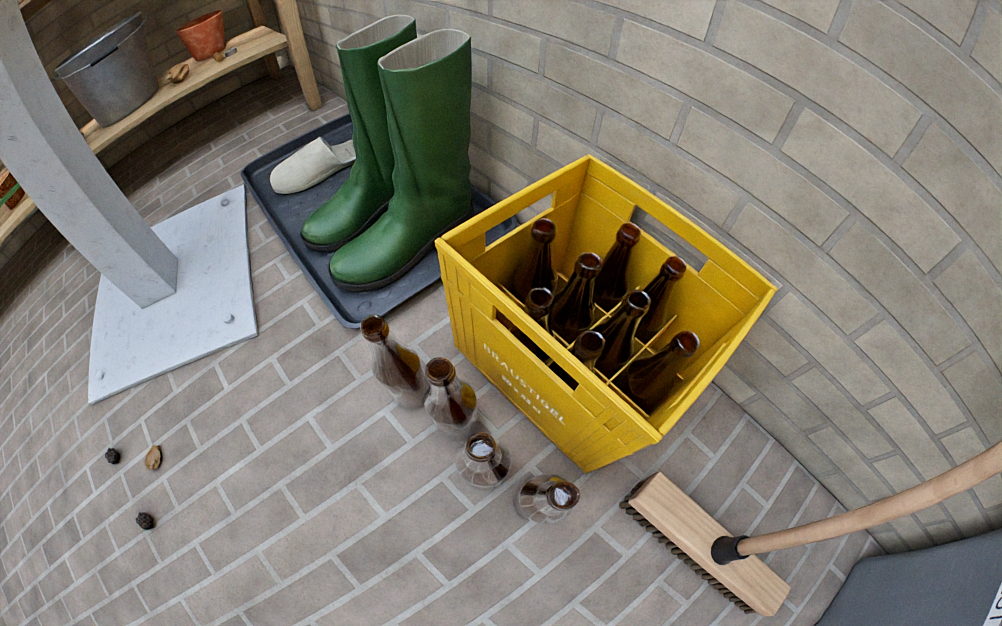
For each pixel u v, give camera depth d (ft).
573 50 1.327
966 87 0.378
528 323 1.121
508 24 1.451
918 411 0.929
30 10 0.924
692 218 1.444
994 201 0.451
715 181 1.256
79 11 1.523
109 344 1.882
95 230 1.440
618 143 1.493
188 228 2.426
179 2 2.385
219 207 2.535
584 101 1.473
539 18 1.319
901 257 0.808
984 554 0.447
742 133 1.054
